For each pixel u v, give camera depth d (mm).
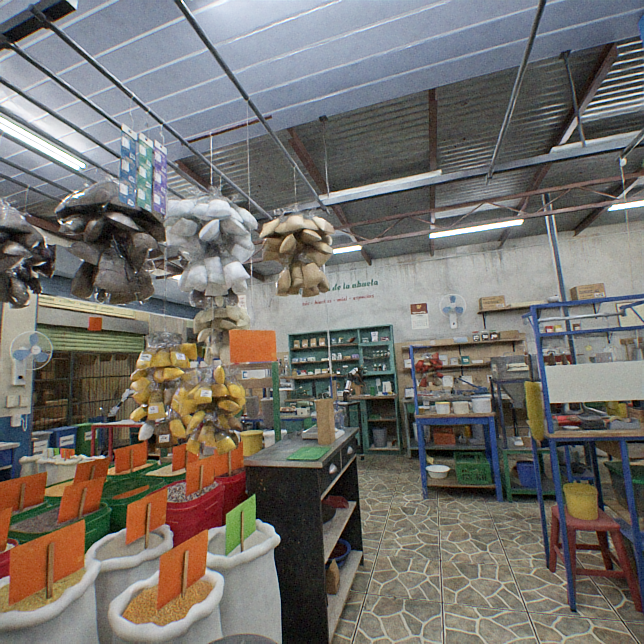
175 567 1041
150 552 1329
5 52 1862
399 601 1970
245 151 2941
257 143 2848
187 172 3068
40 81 2078
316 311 6412
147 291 1748
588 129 2874
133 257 1598
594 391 1871
